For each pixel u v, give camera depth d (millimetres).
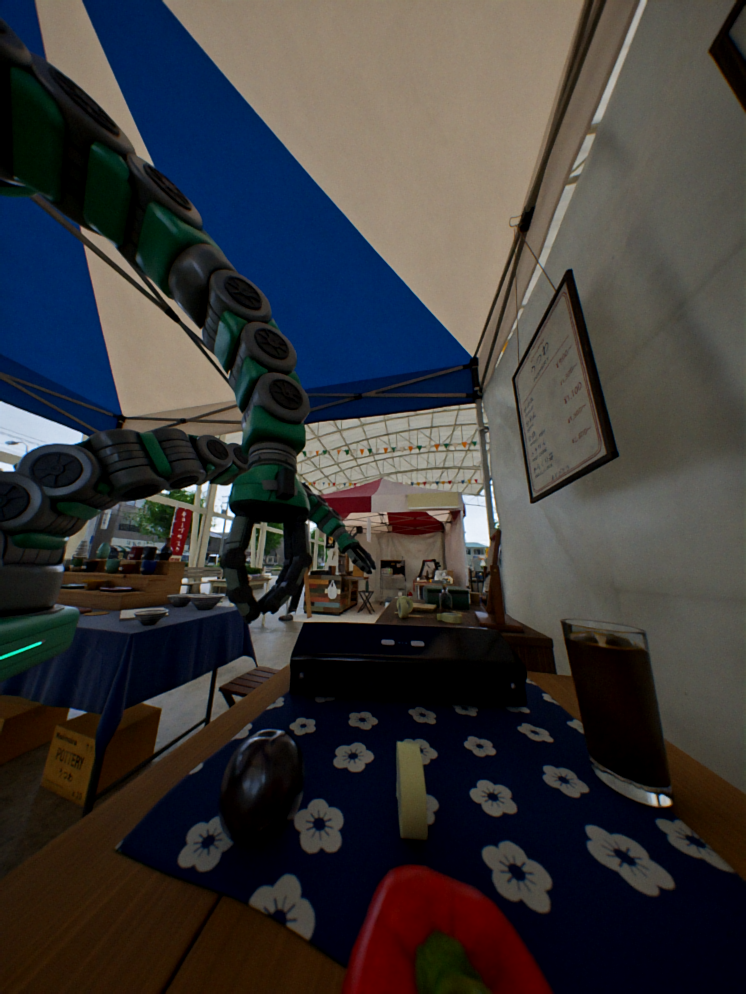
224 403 2040
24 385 1725
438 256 1139
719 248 353
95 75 979
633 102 471
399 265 1257
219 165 1086
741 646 361
